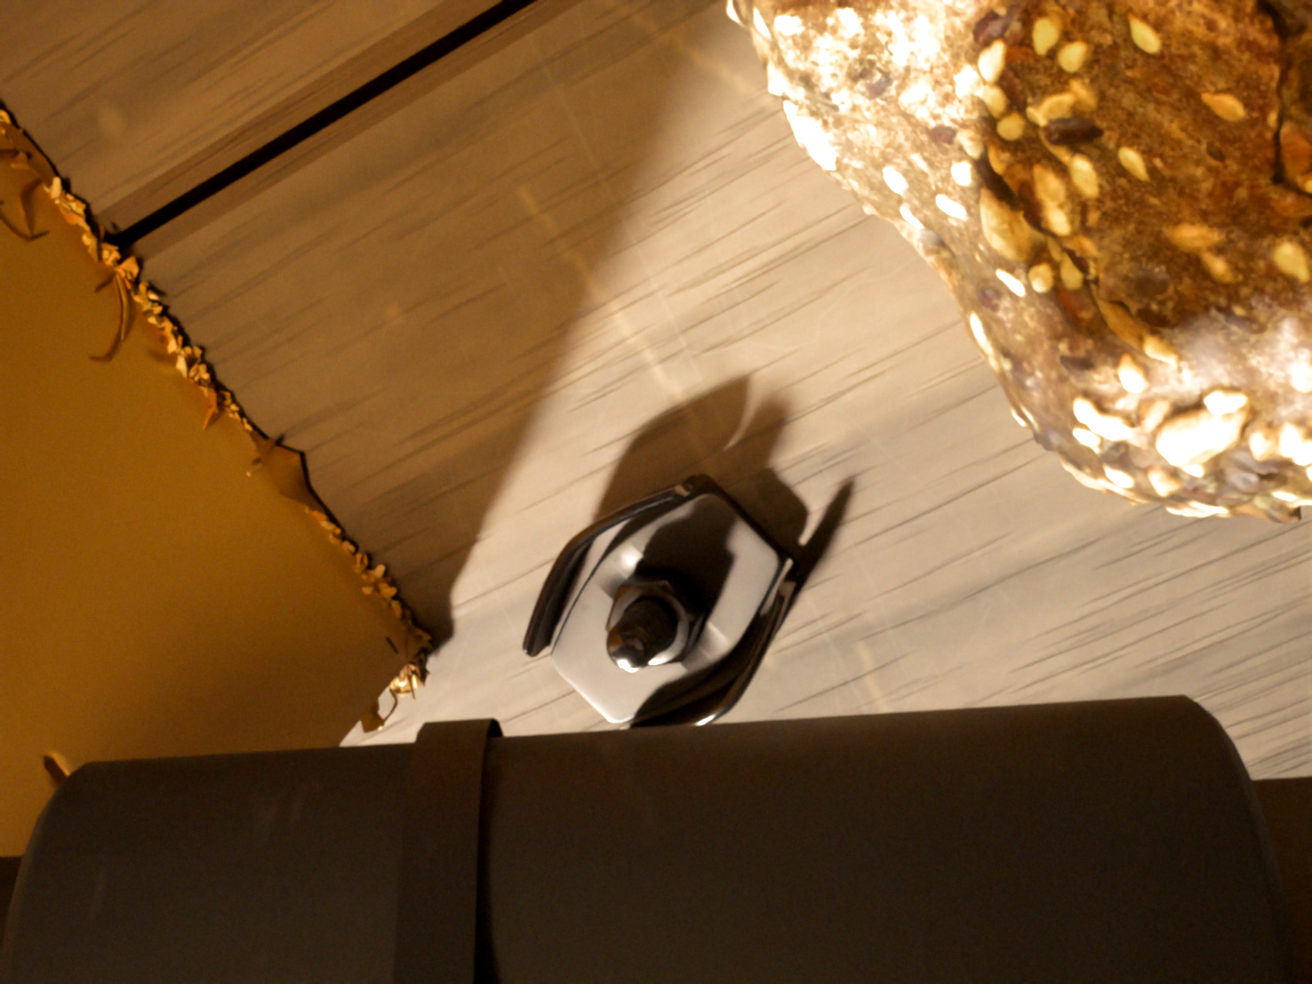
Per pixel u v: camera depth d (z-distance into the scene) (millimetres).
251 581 270
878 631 271
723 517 269
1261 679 259
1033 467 260
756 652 267
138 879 128
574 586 280
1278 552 255
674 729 142
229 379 288
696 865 127
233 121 277
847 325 262
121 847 130
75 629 243
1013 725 137
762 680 278
